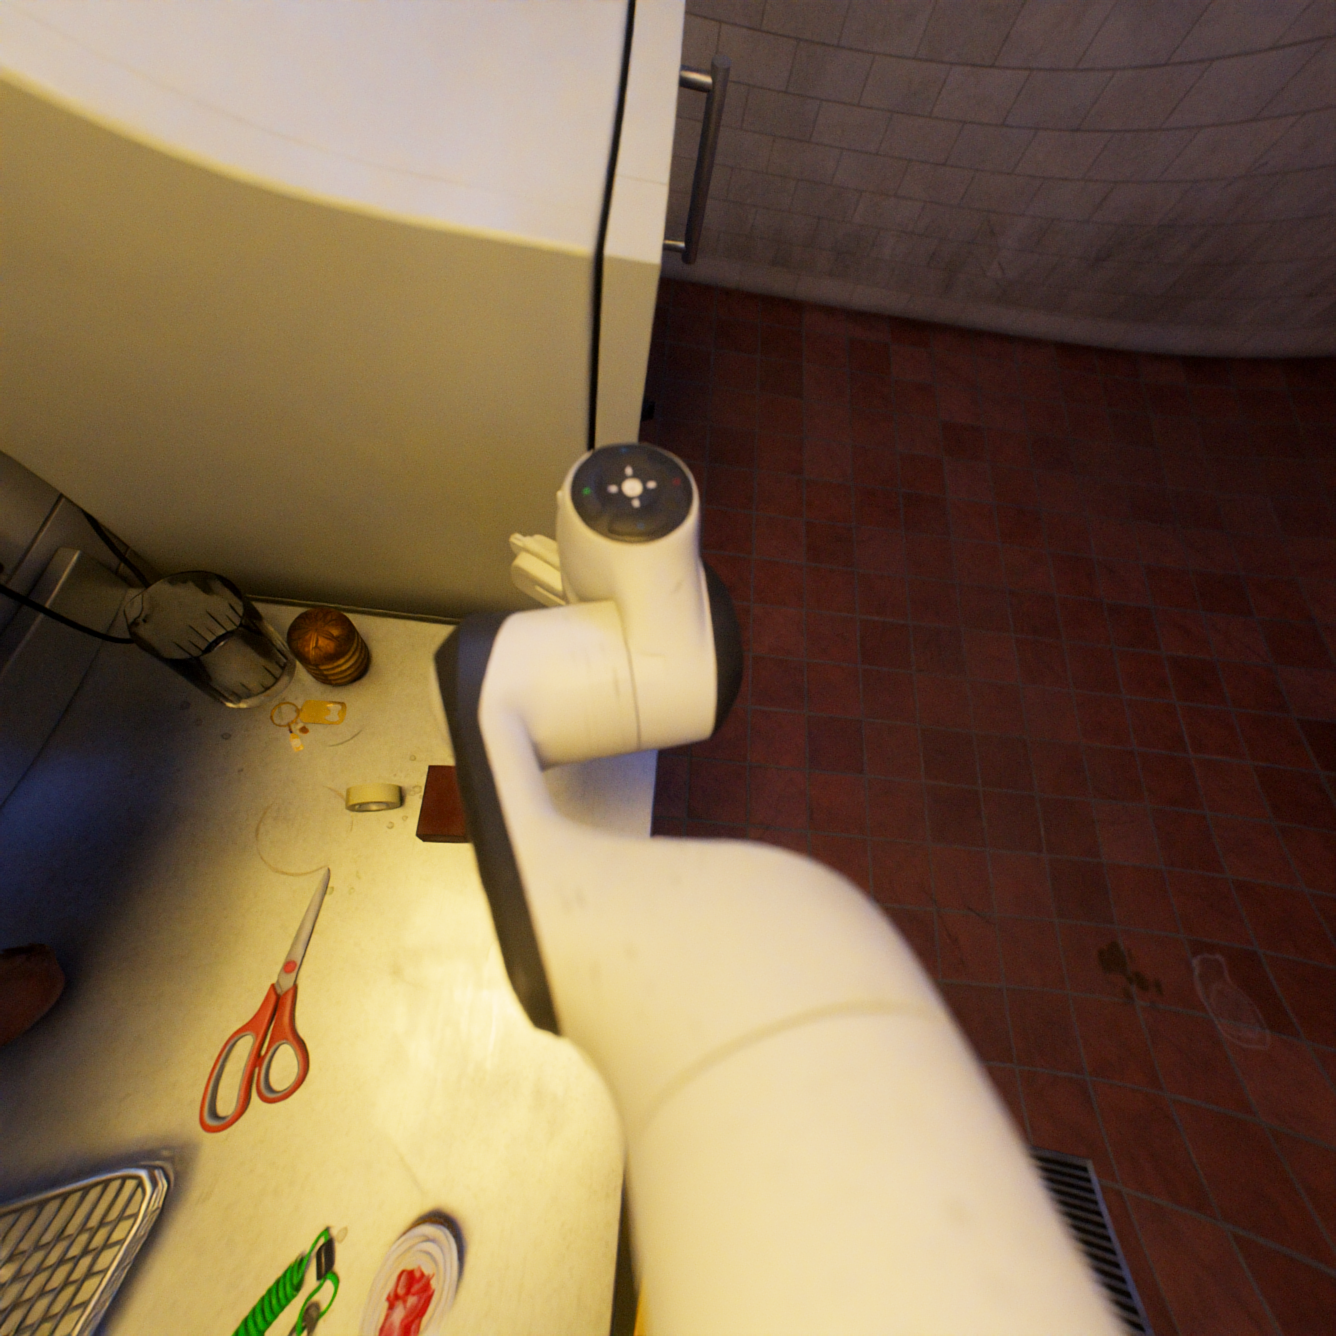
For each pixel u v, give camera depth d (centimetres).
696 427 223.5
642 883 24.5
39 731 77.1
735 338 241.1
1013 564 218.9
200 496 72.0
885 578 210.5
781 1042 18.7
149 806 76.6
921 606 208.2
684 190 220.1
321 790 79.5
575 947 24.0
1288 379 266.2
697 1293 16.6
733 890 23.3
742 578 203.7
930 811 183.2
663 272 246.0
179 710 80.9
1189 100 202.2
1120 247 231.2
